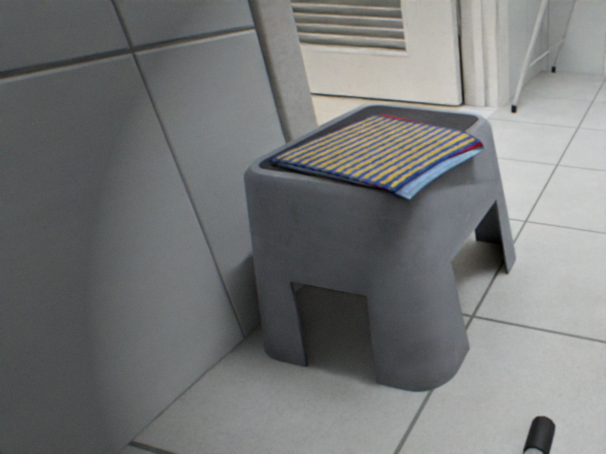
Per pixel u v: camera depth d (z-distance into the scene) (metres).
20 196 0.395
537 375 0.605
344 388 0.581
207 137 0.553
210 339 0.596
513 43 1.613
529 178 1.106
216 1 0.540
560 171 1.144
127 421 0.508
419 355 0.561
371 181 0.484
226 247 0.600
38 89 0.396
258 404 0.559
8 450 0.411
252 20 0.591
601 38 1.921
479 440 0.525
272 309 0.583
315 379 0.592
